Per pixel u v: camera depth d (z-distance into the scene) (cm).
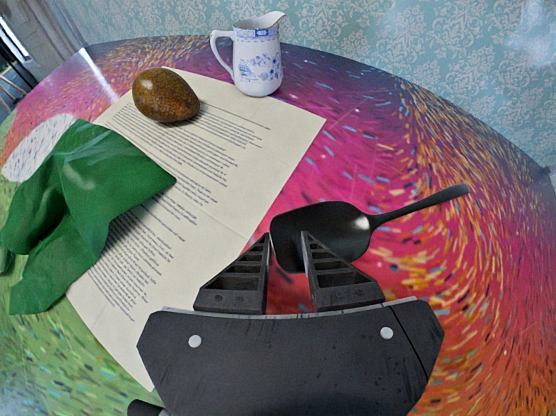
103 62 34.8
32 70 102.4
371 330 6.2
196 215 17.6
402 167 21.7
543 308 11.8
